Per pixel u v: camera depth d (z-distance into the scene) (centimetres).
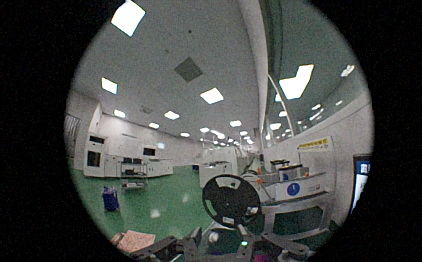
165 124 492.0
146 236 30.9
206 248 14.4
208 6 47.1
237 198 31.0
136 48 77.6
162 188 199.6
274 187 26.7
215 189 37.0
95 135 95.4
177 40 97.0
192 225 76.8
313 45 29.9
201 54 136.2
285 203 19.6
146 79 162.8
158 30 66.2
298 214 21.2
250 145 1764.4
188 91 245.3
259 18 36.1
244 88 245.4
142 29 50.2
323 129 25.5
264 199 26.8
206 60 151.9
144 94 214.0
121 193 90.2
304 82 84.4
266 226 18.2
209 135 838.0
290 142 78.0
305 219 15.2
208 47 122.4
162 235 43.7
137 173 165.5
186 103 306.9
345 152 10.2
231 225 26.8
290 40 38.2
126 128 358.2
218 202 34.1
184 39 98.6
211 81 215.6
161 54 114.8
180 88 227.3
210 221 89.6
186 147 934.7
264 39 56.2
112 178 129.4
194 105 326.0
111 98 164.5
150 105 279.7
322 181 15.1
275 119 238.3
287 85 99.8
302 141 51.1
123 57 77.3
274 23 32.3
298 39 33.4
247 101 315.1
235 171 275.9
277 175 37.8
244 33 92.9
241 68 174.6
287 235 12.2
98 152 98.1
